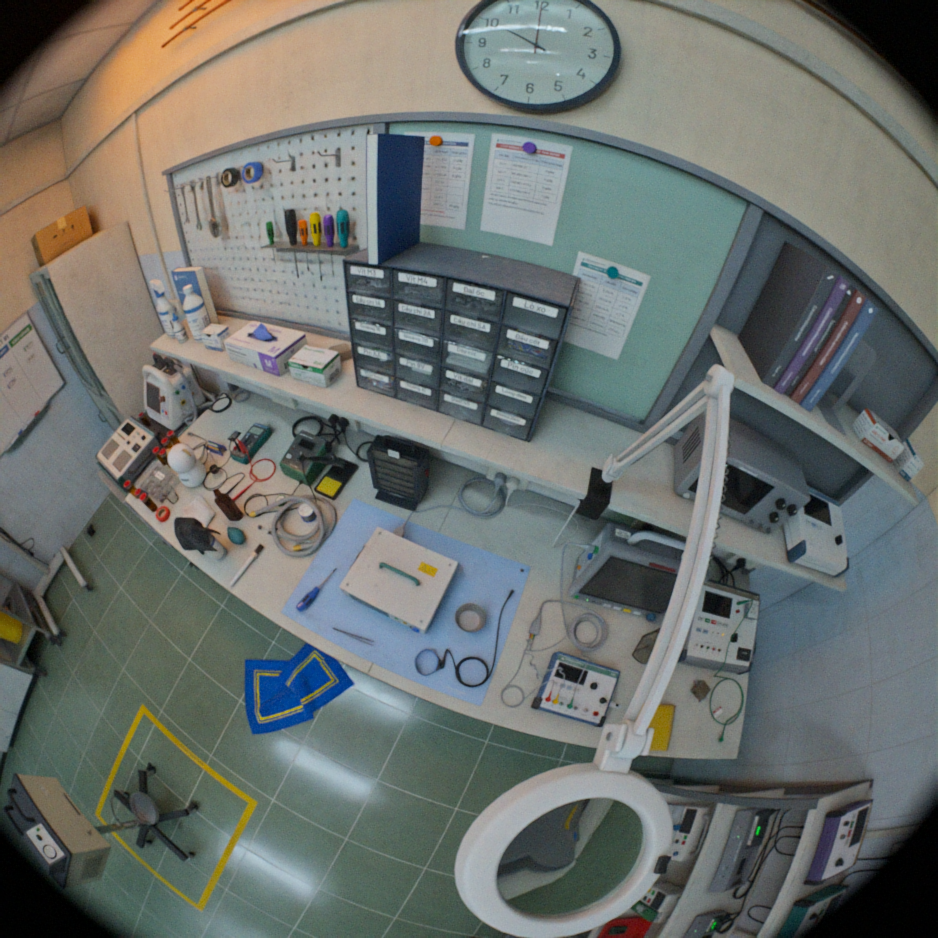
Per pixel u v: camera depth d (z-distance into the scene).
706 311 0.523
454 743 1.299
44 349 1.046
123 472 1.043
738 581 0.986
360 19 0.279
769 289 0.413
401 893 0.700
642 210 0.456
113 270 0.904
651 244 0.495
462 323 0.576
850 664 0.534
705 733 0.649
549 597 0.951
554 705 0.717
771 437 0.654
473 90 0.398
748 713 0.920
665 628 0.230
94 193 0.731
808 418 0.389
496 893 0.109
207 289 0.871
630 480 0.687
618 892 0.100
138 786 0.728
